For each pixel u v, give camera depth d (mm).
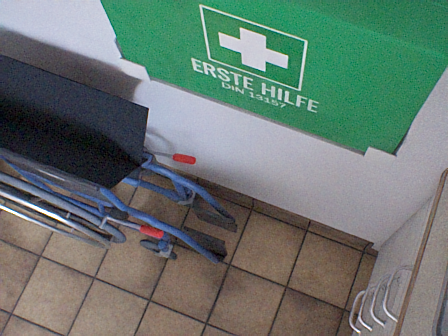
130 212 1586
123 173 1303
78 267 2016
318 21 592
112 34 1209
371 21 577
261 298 1980
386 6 582
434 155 1160
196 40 732
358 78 667
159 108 1524
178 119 1547
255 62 725
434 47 568
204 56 765
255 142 1486
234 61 745
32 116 1385
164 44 777
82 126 1357
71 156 1306
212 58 761
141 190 2103
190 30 713
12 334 1947
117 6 728
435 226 1143
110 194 1461
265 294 1984
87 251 2034
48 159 1264
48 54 1465
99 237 1673
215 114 1410
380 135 784
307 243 2039
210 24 680
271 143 1448
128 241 2045
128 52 847
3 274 2010
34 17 1282
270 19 623
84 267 2016
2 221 2069
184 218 2071
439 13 580
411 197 1426
